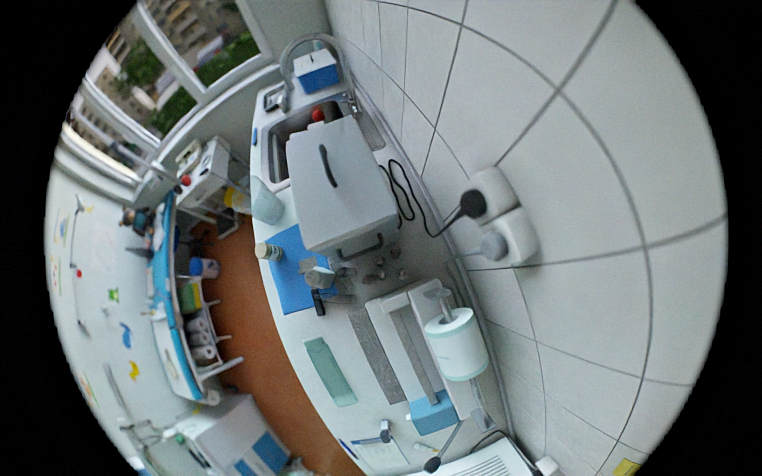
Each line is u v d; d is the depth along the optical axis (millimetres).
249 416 810
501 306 297
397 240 479
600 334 83
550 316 166
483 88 145
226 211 1420
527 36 58
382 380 348
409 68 252
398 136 506
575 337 120
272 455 643
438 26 128
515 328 260
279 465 591
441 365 234
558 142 98
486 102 155
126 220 435
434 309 318
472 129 204
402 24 176
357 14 259
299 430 957
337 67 718
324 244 255
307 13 418
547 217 145
